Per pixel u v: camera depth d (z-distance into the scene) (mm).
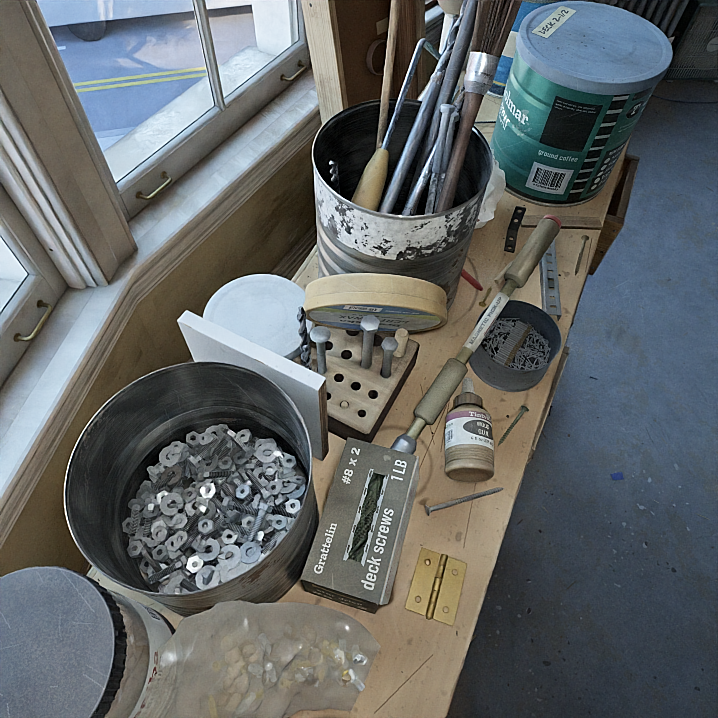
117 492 429
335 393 500
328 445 500
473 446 474
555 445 1724
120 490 432
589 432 1750
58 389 1051
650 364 1892
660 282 2089
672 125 2609
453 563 461
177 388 420
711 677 1396
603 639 1436
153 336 1484
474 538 474
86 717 267
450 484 499
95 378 1225
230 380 419
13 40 810
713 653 1425
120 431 409
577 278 633
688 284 2087
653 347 1930
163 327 1505
